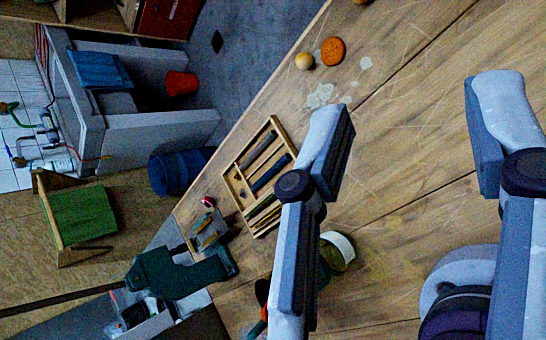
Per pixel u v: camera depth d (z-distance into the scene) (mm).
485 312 251
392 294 434
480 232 335
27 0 1575
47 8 1622
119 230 1829
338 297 511
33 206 1636
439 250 372
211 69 2087
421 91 349
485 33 296
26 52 2011
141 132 1755
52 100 1944
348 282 488
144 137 1819
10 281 1424
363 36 384
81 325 1483
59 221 1594
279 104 514
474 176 328
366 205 435
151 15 1845
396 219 405
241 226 675
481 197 328
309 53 449
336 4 401
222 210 717
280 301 60
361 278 468
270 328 61
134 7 1761
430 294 345
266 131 544
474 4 300
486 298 263
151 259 648
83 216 1672
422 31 335
